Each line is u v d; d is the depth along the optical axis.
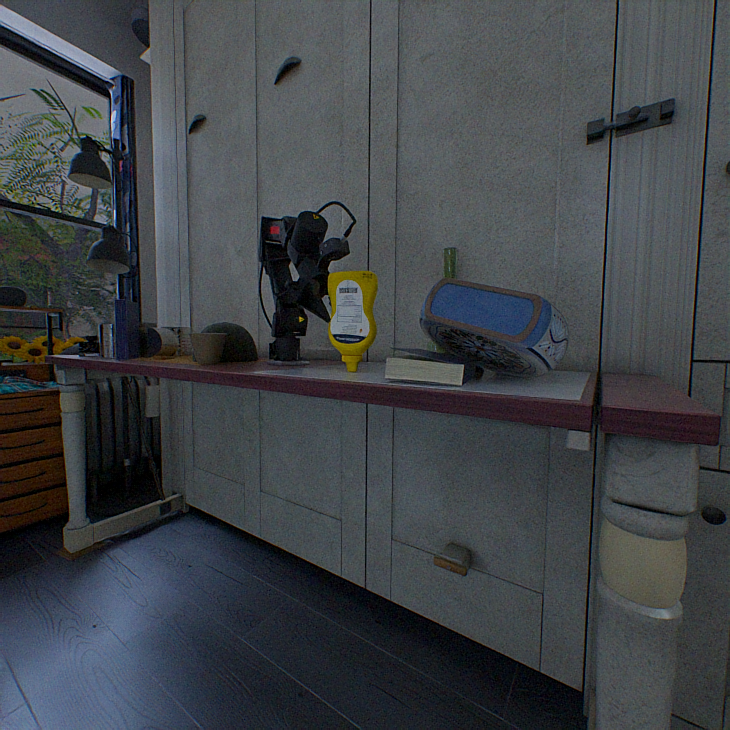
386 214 0.998
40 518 1.484
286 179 1.219
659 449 0.348
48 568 1.267
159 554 1.355
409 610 1.082
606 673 0.394
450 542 0.945
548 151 0.774
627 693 0.375
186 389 1.625
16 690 0.827
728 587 0.641
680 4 0.640
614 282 0.714
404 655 0.927
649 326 0.686
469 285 0.535
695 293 0.657
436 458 0.956
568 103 0.743
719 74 0.617
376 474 1.059
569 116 0.743
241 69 1.311
